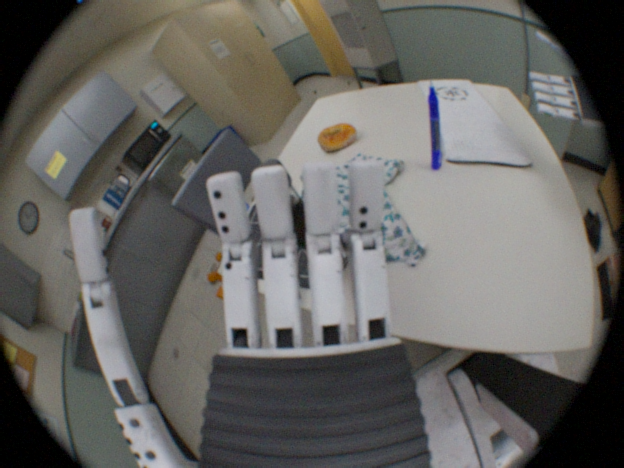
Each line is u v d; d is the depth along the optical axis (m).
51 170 0.629
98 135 0.971
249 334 0.076
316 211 0.078
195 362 1.180
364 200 0.076
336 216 0.080
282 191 0.075
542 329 0.091
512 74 0.446
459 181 0.248
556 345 0.064
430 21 0.677
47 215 0.760
